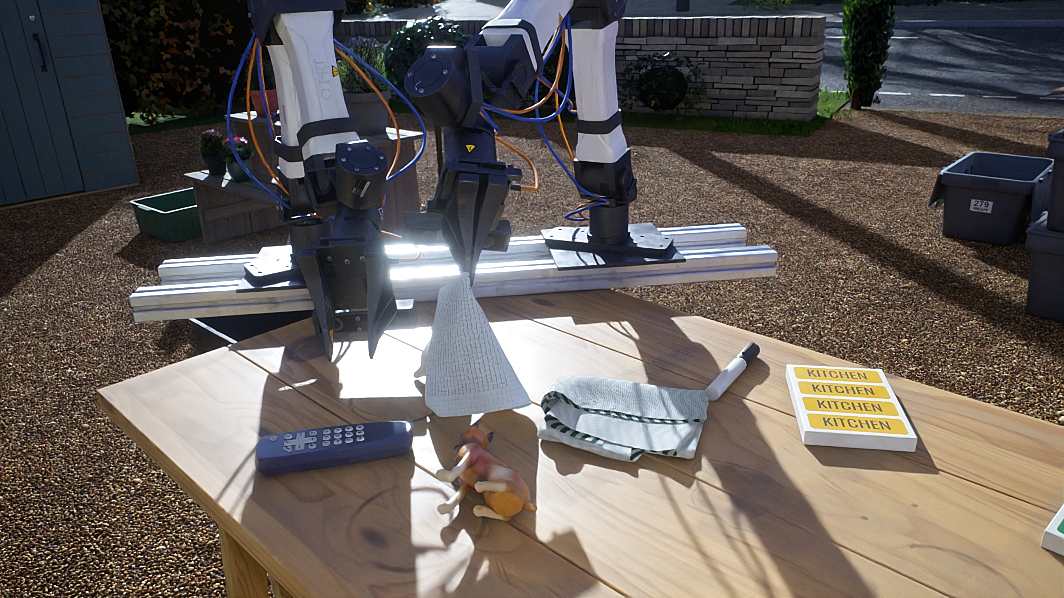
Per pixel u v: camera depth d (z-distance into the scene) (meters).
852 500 0.690
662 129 6.758
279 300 1.135
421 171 5.504
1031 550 0.624
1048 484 0.704
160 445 0.808
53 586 1.710
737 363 0.908
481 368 0.804
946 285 3.199
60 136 4.942
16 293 3.421
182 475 0.766
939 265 3.413
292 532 0.671
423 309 1.131
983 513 0.669
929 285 3.199
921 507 0.678
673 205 4.457
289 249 1.262
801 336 2.777
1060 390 2.373
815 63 6.758
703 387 0.890
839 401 0.819
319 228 1.153
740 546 0.638
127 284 3.491
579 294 1.168
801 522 0.664
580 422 0.796
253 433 0.825
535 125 7.144
